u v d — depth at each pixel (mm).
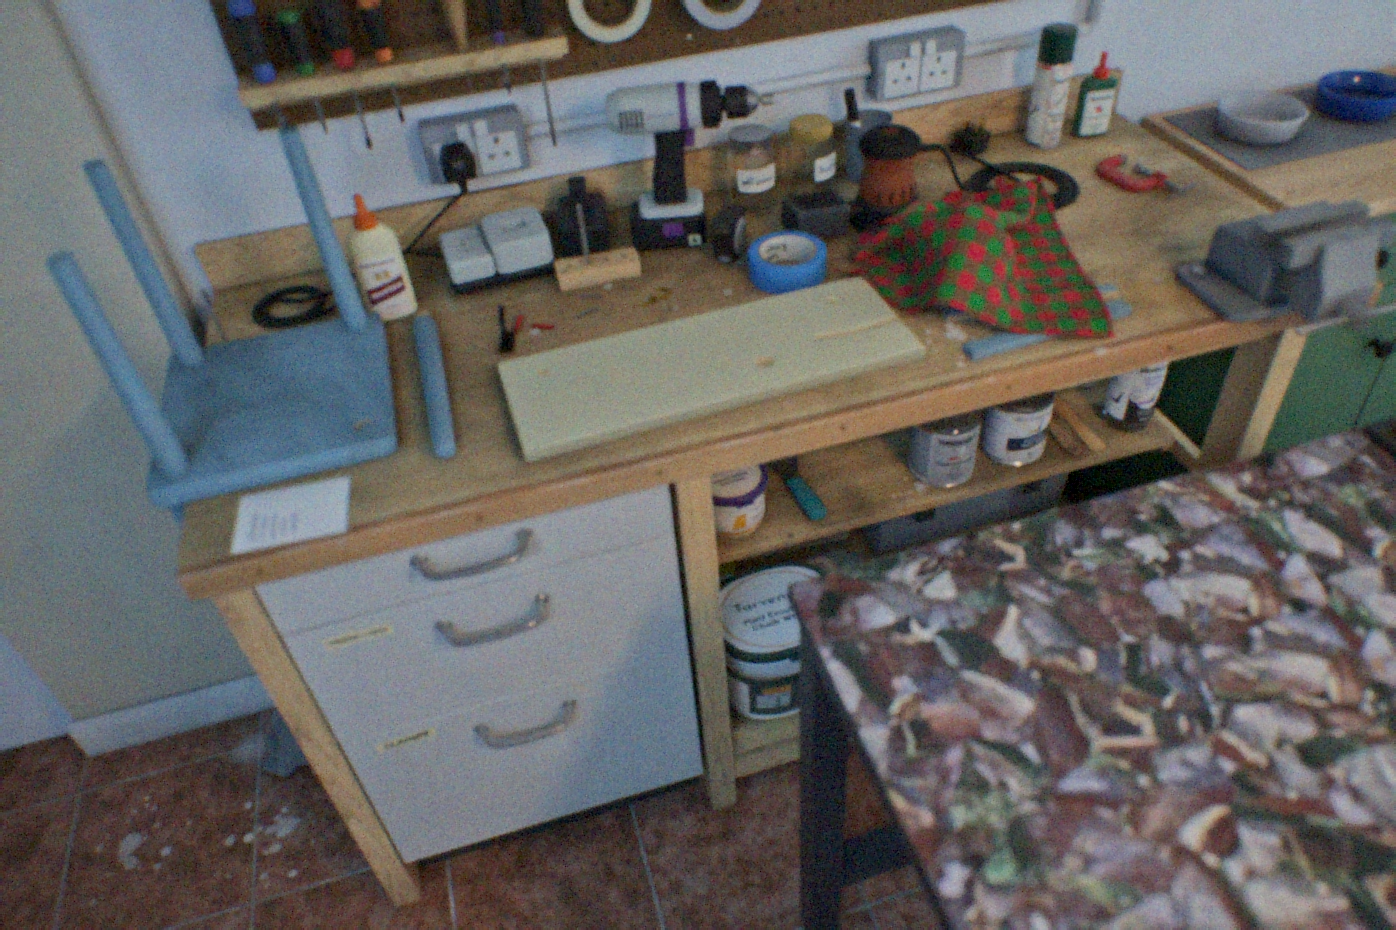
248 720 1988
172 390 1263
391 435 1168
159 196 1408
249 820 1825
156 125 1350
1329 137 1658
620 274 1433
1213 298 1288
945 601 1062
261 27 1255
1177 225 1452
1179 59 1742
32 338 1421
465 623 1304
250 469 1141
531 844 1755
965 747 933
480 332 1365
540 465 1154
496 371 1296
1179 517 1129
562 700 1462
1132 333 1267
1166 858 844
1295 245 1162
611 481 1146
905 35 1558
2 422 1487
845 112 1625
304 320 1405
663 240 1482
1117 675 980
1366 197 1515
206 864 1767
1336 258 1166
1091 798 887
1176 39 1715
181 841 1803
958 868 849
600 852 1736
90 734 1910
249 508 1131
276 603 1192
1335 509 1122
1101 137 1675
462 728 1437
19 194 1300
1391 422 1204
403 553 1199
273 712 1937
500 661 1370
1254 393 1486
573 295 1419
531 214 1465
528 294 1428
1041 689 974
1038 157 1636
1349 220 1216
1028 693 972
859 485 1645
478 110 1449
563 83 1468
